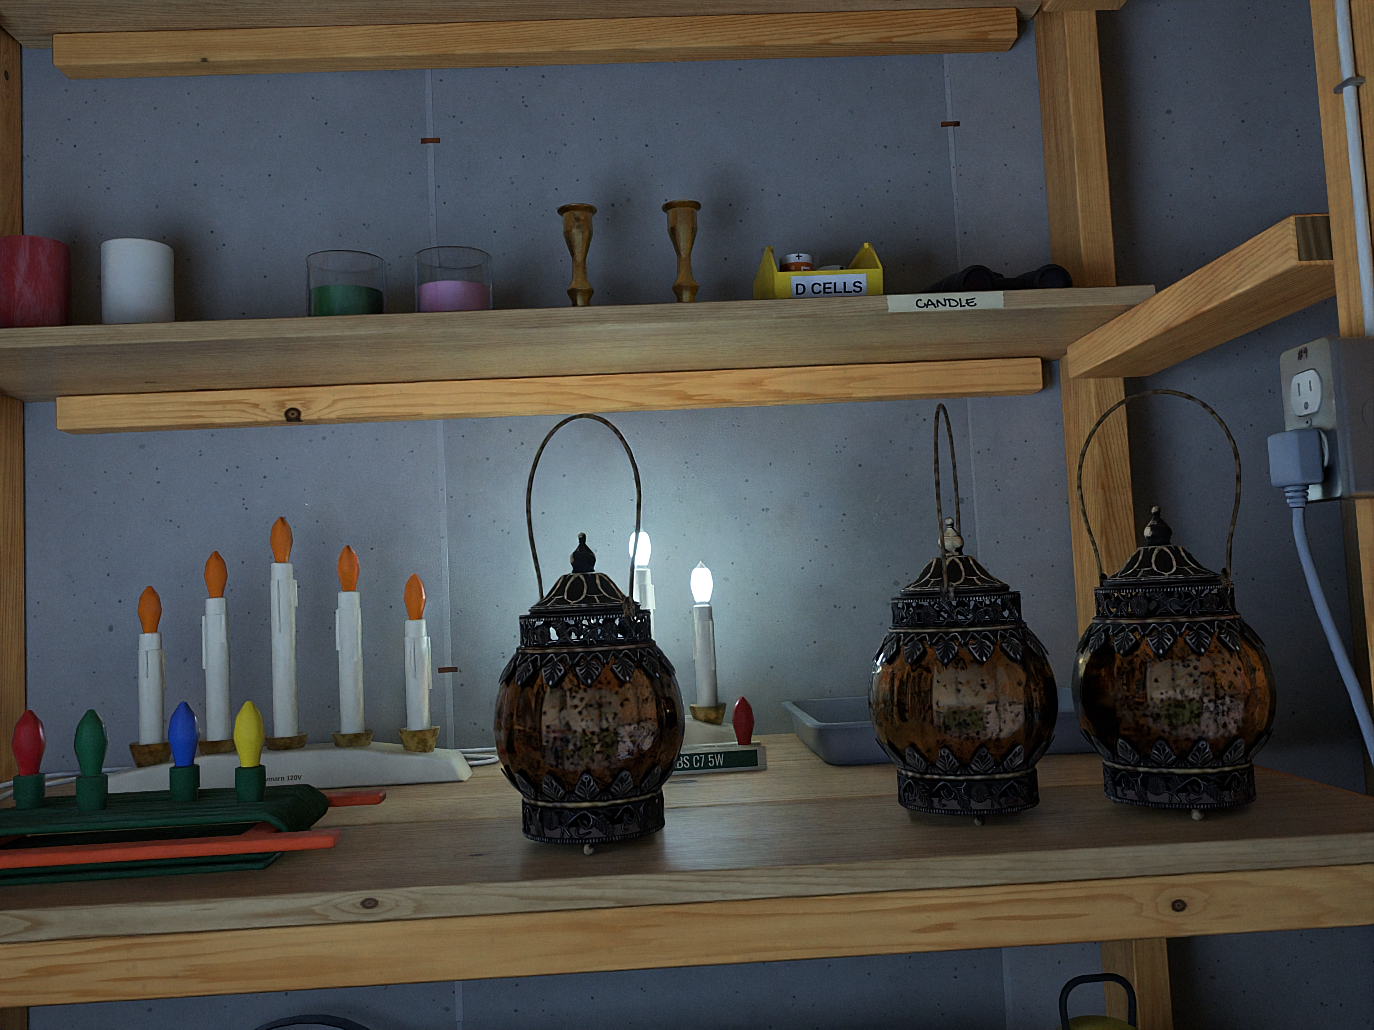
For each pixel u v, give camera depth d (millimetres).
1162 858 672
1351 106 753
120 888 685
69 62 1255
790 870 663
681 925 664
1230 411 1317
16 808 769
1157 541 778
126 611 1256
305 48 1265
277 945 655
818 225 1316
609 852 719
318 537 1269
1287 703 1295
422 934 658
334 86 1307
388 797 967
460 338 1056
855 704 1229
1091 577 1240
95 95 1296
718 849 712
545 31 1277
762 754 1022
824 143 1323
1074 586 1296
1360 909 679
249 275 1288
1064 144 1261
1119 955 1211
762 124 1322
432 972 657
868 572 1289
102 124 1294
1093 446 1218
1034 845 683
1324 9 789
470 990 1240
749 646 1278
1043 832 716
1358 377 716
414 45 1270
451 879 668
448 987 1239
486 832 800
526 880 659
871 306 1041
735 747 1022
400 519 1274
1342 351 717
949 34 1294
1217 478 1311
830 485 1294
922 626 837
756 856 689
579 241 1170
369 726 1256
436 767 1033
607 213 1308
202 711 1251
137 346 1028
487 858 718
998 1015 1258
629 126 1316
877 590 1287
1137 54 1345
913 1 1280
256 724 760
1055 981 1263
